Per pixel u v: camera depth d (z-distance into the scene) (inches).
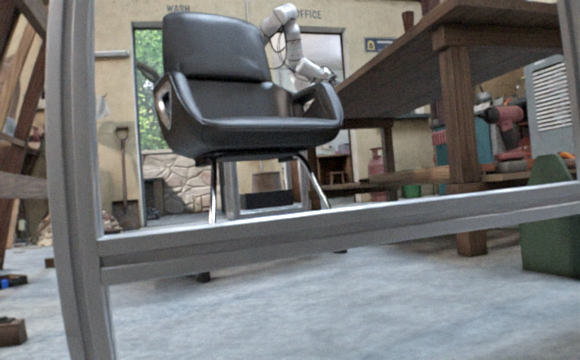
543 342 25.63
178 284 53.84
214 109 71.96
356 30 214.85
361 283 45.11
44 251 106.24
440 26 54.59
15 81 69.47
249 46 78.25
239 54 76.15
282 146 61.11
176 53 70.84
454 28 54.71
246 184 192.19
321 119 61.59
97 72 174.25
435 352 26.01
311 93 69.81
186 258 19.19
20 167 74.56
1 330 29.78
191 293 48.15
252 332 32.89
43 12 62.34
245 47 77.52
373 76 78.74
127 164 176.48
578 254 38.62
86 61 18.14
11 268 74.58
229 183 116.39
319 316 35.27
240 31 77.93
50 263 74.88
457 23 54.98
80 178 17.83
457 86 54.39
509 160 57.05
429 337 28.52
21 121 74.95
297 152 64.81
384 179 83.93
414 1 228.13
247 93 76.21
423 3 228.37
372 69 73.73
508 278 41.75
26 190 51.87
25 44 70.22
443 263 51.40
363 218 22.30
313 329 32.25
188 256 19.46
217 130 52.16
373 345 28.04
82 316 17.84
